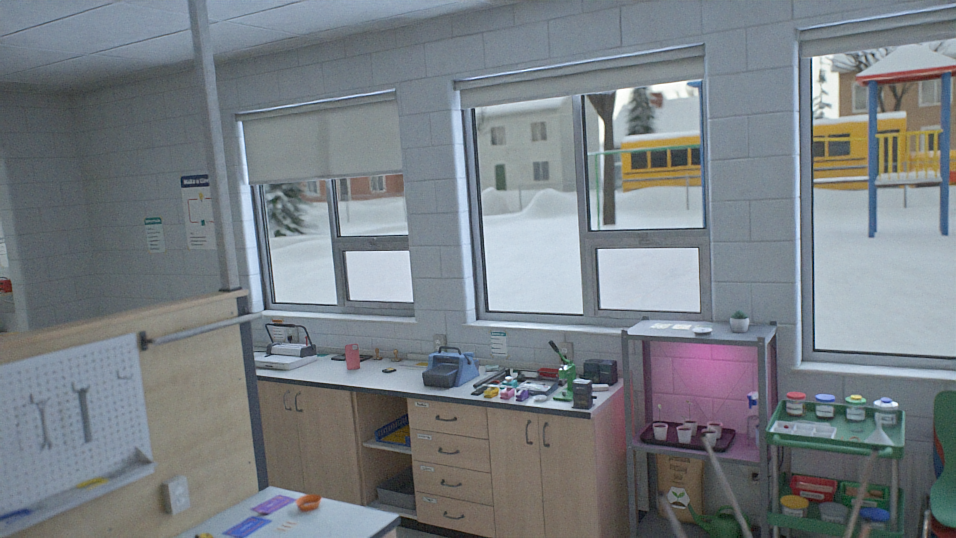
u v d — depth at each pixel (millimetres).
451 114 4254
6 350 2160
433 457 3936
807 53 3323
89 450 2350
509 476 3704
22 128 5763
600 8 3708
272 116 5036
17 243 5745
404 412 4588
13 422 2150
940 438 3017
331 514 2752
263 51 4832
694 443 3544
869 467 2086
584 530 3529
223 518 2783
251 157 5228
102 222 6127
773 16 3310
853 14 3151
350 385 4136
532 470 3629
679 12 3515
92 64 4861
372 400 4314
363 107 4654
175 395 2658
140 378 2504
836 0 3175
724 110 3478
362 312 4990
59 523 2298
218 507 2828
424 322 4573
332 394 4248
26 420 2181
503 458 3706
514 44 3978
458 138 4306
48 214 5942
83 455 2333
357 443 4233
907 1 3047
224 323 2745
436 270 4467
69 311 6097
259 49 4754
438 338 4487
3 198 5737
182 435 2685
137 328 2525
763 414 3246
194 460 2731
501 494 3746
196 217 5512
